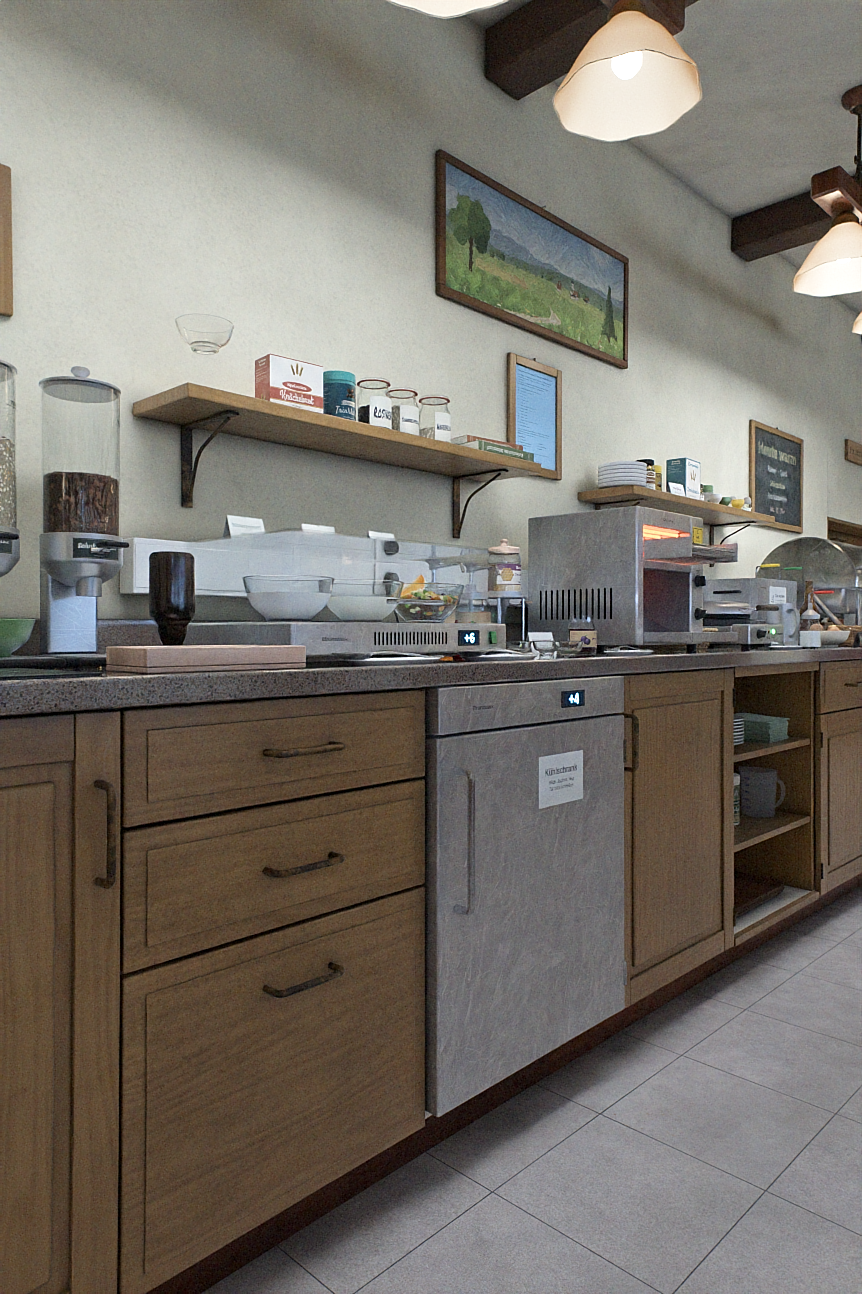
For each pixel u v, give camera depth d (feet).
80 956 3.493
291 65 6.725
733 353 12.217
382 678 4.562
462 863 5.012
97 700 3.456
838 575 11.235
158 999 3.727
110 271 5.688
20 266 5.286
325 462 6.975
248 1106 4.058
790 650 8.437
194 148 6.127
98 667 4.326
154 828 3.720
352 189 7.169
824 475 14.703
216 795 3.933
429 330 7.828
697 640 7.280
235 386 6.369
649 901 6.689
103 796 3.554
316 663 4.895
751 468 12.562
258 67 6.509
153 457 5.905
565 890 5.746
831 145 10.355
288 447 6.712
